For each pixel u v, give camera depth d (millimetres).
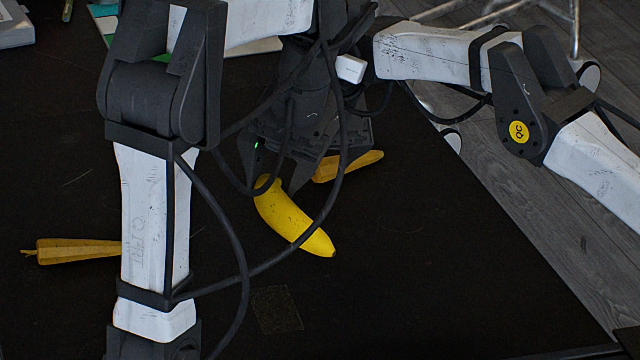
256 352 1778
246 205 2059
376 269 1928
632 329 1738
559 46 1731
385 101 1875
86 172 2134
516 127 1701
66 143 2205
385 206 2058
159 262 1427
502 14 3759
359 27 1612
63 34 2523
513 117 1699
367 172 2136
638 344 1713
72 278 1908
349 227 2013
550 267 1933
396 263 1939
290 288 1891
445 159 2169
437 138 2221
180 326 1466
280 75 1638
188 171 1368
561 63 1725
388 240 1986
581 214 3479
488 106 3931
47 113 2284
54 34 2523
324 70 1612
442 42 1762
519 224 3441
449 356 1772
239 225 2016
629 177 1655
